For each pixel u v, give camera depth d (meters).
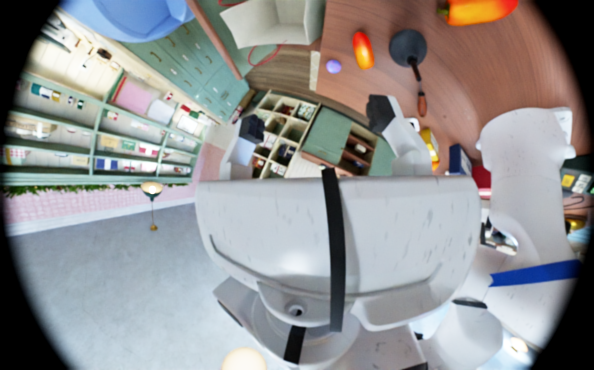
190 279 0.462
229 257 0.051
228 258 0.052
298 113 1.425
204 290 0.463
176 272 0.404
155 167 0.665
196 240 0.986
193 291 0.375
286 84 1.192
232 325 0.286
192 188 1.645
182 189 1.369
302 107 1.398
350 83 0.203
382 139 1.300
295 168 1.709
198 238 1.044
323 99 1.271
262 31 0.146
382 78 0.134
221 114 1.172
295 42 0.136
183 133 0.927
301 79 1.019
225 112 1.221
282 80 1.122
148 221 0.514
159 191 0.636
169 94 0.380
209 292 0.479
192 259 0.689
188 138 1.040
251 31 0.122
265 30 0.149
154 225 0.558
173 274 0.362
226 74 0.792
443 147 0.141
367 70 0.137
